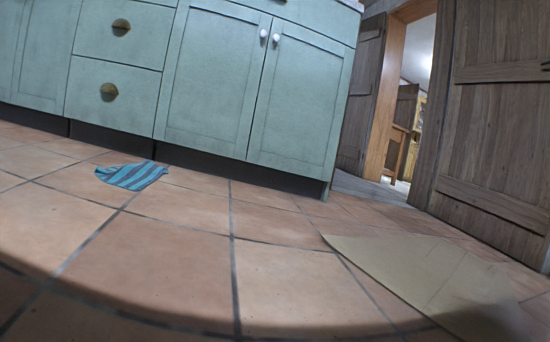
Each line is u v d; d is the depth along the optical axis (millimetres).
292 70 1075
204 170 1112
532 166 962
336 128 1152
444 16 1738
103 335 220
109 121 930
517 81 1076
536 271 861
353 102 3369
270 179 1184
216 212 712
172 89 980
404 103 5314
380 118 3011
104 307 258
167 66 953
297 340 322
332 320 382
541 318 425
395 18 2849
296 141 1129
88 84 881
